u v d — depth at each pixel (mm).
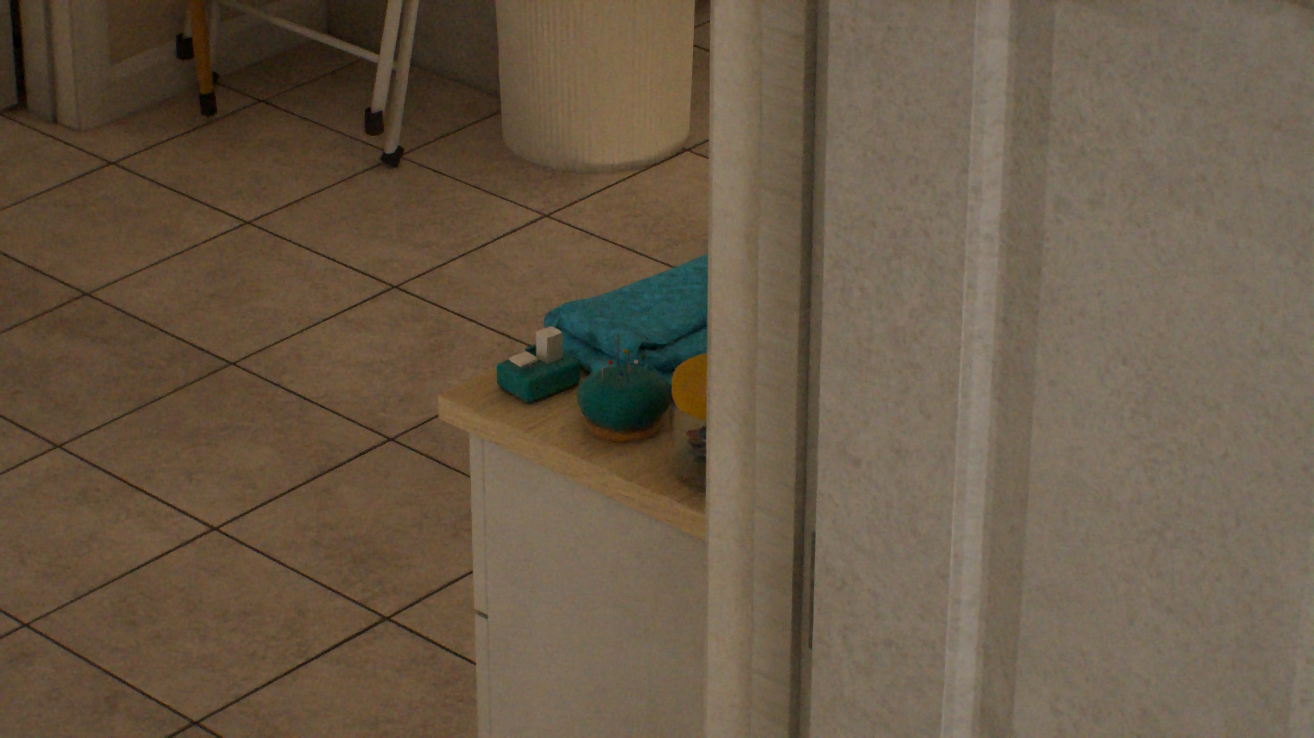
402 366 4746
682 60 5267
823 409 2199
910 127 2062
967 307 2082
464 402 3113
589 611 3115
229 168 5286
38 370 4736
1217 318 1950
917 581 2192
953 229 2066
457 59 5537
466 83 5543
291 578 4278
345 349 4788
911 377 2134
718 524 2374
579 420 3085
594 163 5263
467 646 4149
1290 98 1861
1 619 4193
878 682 2251
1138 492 2038
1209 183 1921
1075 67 1960
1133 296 1989
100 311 4885
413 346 4796
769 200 2216
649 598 3053
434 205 5174
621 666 3112
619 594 3078
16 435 4581
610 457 3029
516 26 5211
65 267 5002
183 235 5091
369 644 4152
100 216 5145
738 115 2224
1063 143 1986
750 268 2266
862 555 2220
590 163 5261
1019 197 2032
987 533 2150
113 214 5151
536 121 5258
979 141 2030
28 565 4301
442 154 5327
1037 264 2034
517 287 4947
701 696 3053
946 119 2039
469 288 4945
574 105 5219
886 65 2058
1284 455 1950
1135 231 1971
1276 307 1918
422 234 5092
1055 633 2127
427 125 5418
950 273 2080
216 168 5287
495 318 4866
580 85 5200
